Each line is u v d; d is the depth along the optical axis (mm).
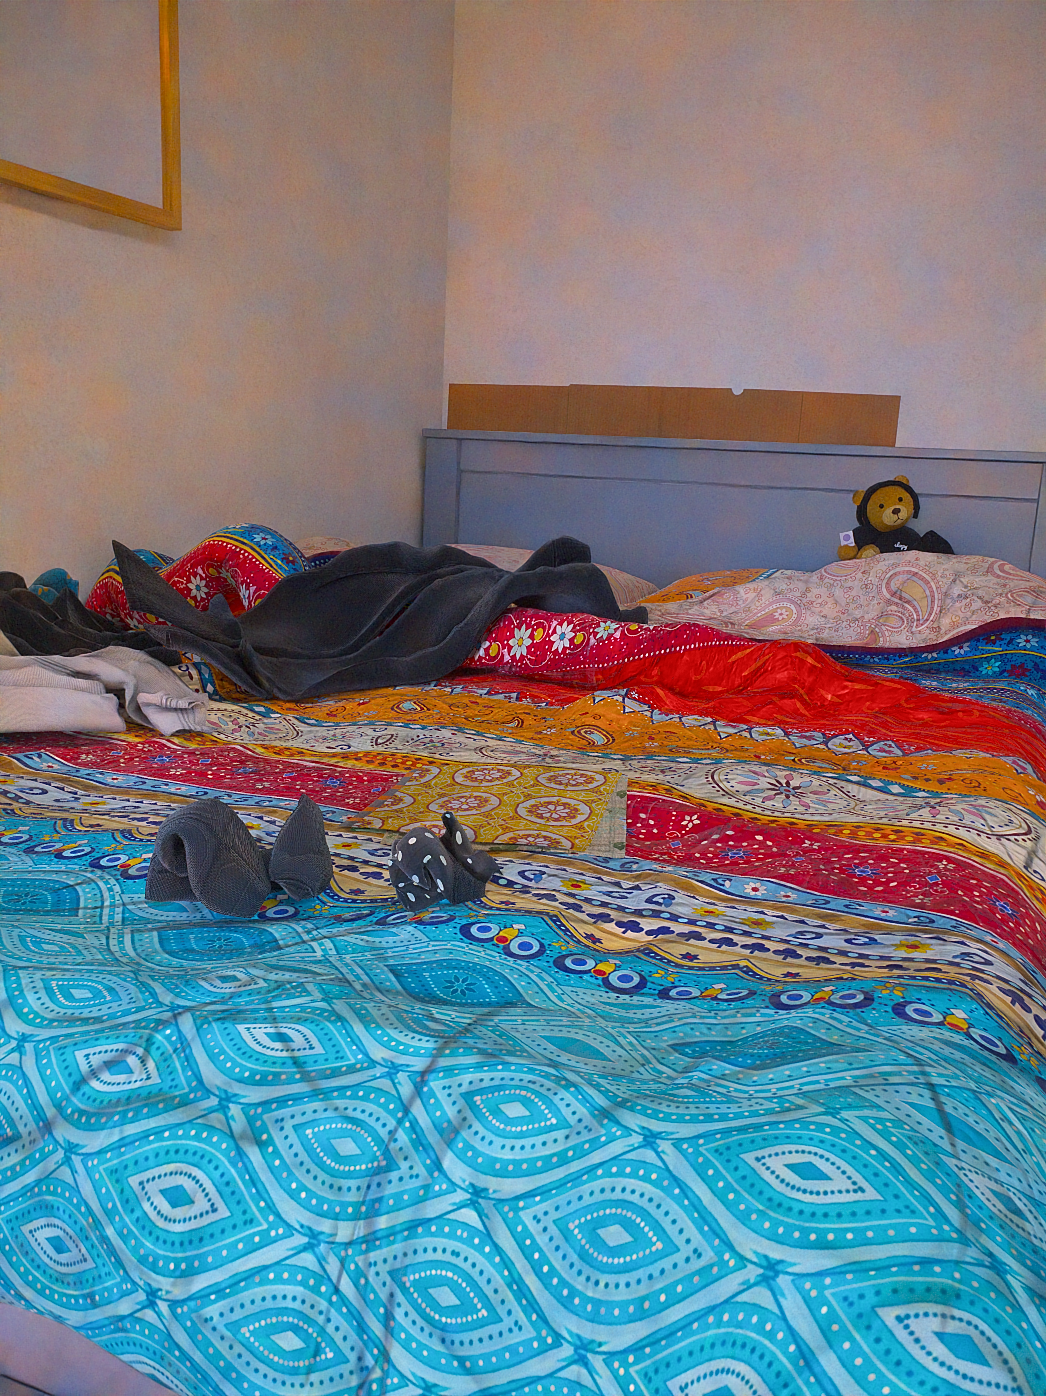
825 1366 437
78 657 1223
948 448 2315
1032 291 2218
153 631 1284
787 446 2298
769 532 2362
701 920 772
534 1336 478
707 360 2462
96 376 1721
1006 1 2162
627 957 726
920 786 1109
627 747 1251
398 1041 580
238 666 1314
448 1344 493
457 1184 518
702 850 925
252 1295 514
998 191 2213
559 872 840
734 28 2340
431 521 2621
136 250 1765
